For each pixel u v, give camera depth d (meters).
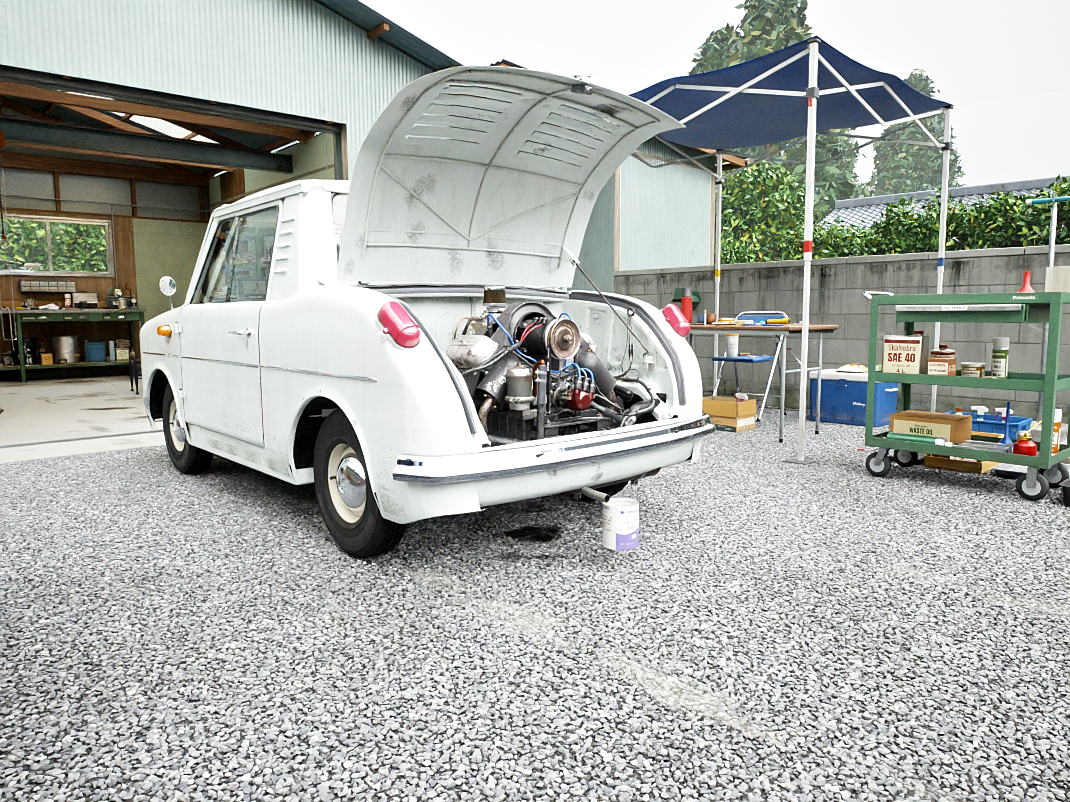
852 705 1.495
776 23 30.501
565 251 3.019
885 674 1.619
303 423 2.539
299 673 1.647
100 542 2.599
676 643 1.788
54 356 9.489
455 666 1.687
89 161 9.813
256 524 2.819
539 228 2.950
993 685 1.566
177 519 2.910
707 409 5.038
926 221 7.624
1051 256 4.450
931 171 47.122
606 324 2.926
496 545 2.551
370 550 2.331
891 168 47.378
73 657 1.720
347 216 2.370
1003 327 4.935
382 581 2.218
